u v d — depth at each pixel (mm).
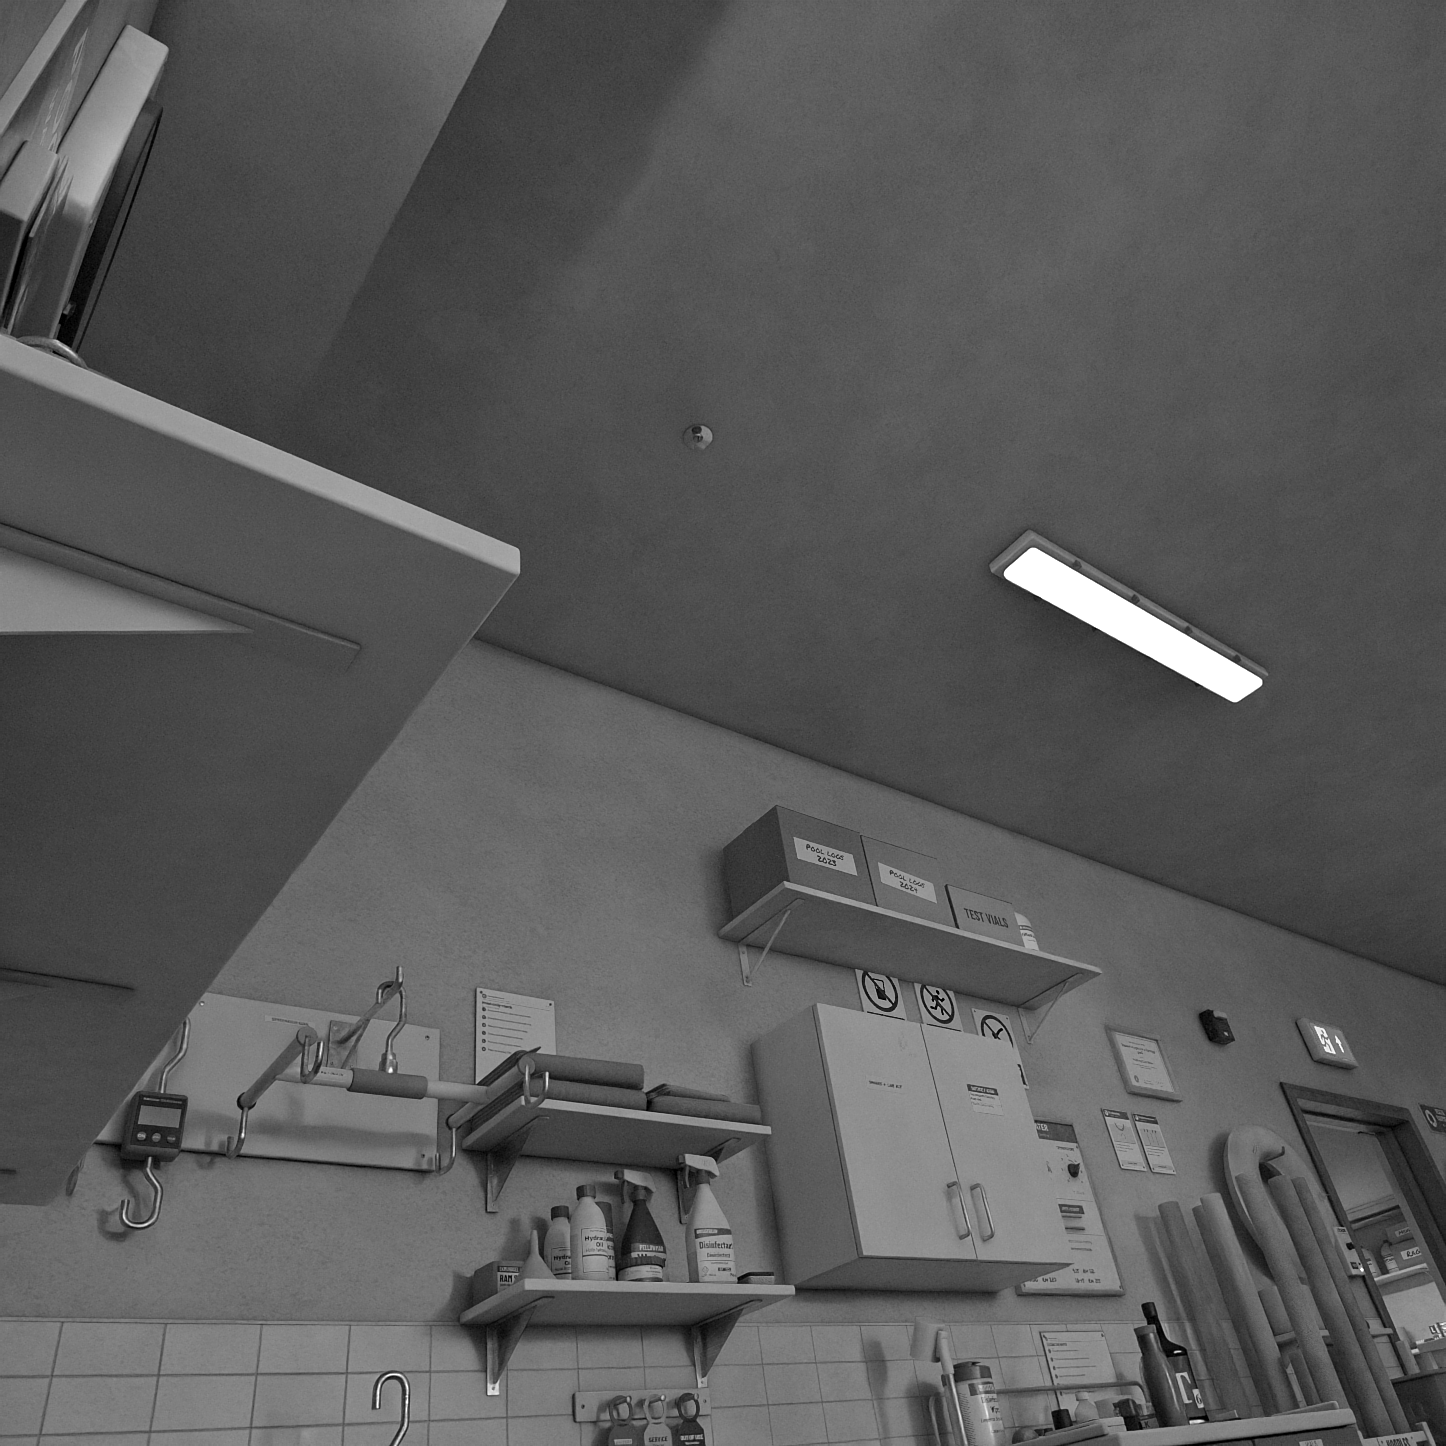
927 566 3203
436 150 2134
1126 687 3784
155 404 488
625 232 2313
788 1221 2642
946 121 2218
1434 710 4152
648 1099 2363
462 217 2243
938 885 3398
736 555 3072
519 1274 2019
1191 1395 2505
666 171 2225
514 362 2516
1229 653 3652
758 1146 2774
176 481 504
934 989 3551
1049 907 4278
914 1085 2837
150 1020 902
